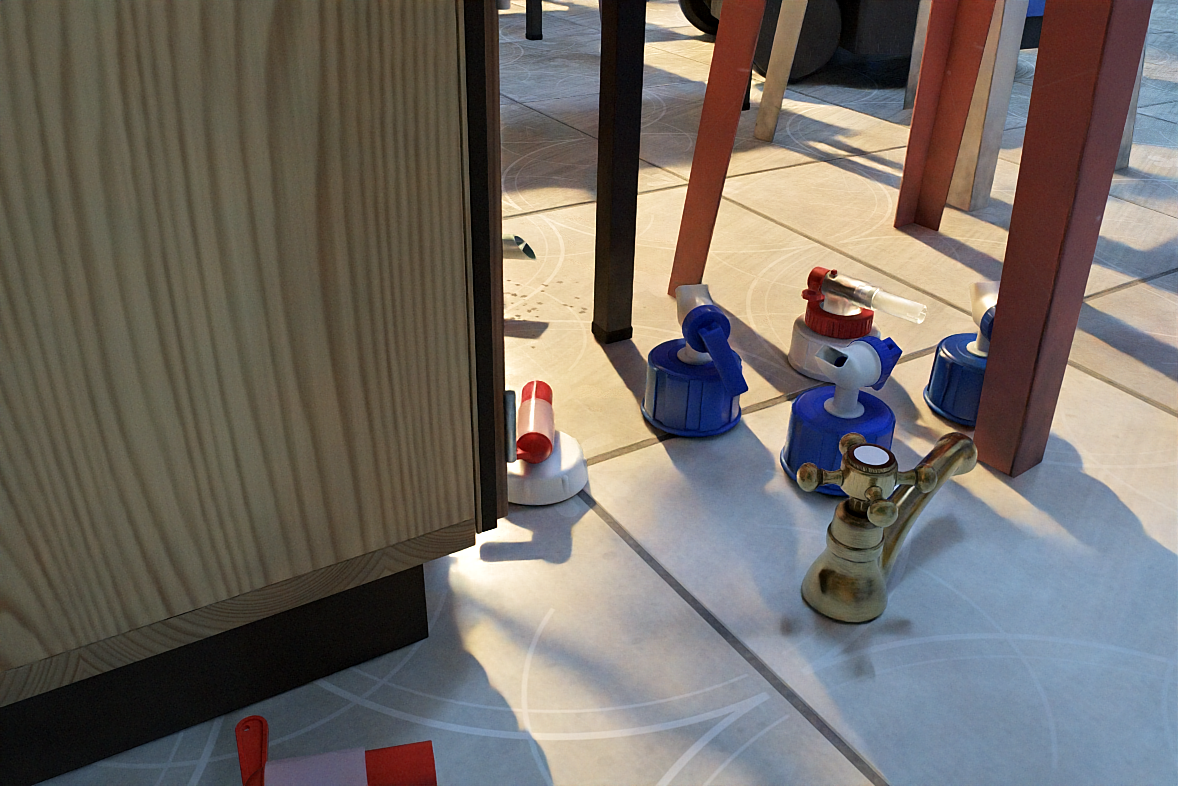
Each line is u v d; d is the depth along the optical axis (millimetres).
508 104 1567
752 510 653
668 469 693
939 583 593
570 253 1033
